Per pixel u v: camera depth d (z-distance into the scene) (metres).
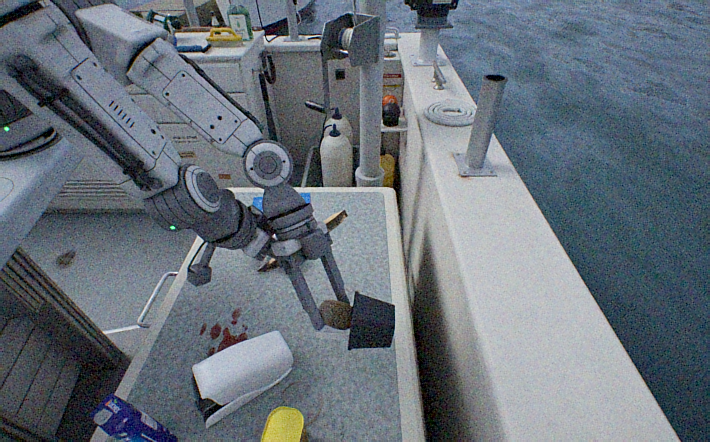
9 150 0.639
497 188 0.828
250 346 0.606
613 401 0.461
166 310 0.777
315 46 1.844
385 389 0.634
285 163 0.455
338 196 1.081
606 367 0.496
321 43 0.943
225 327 0.739
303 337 0.717
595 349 0.517
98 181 1.858
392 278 0.831
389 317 0.503
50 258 1.766
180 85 0.424
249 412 0.610
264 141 0.451
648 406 0.456
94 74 0.300
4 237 0.487
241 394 0.595
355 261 0.873
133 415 0.476
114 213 2.032
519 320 0.557
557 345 0.523
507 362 0.505
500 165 0.904
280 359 0.610
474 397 0.655
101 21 0.396
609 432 0.434
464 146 0.983
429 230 1.101
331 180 1.733
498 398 0.472
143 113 0.346
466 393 0.706
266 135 1.894
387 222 0.985
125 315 1.496
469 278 0.625
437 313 0.981
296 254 0.478
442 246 0.921
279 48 1.855
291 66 1.945
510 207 0.773
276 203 0.466
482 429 0.611
